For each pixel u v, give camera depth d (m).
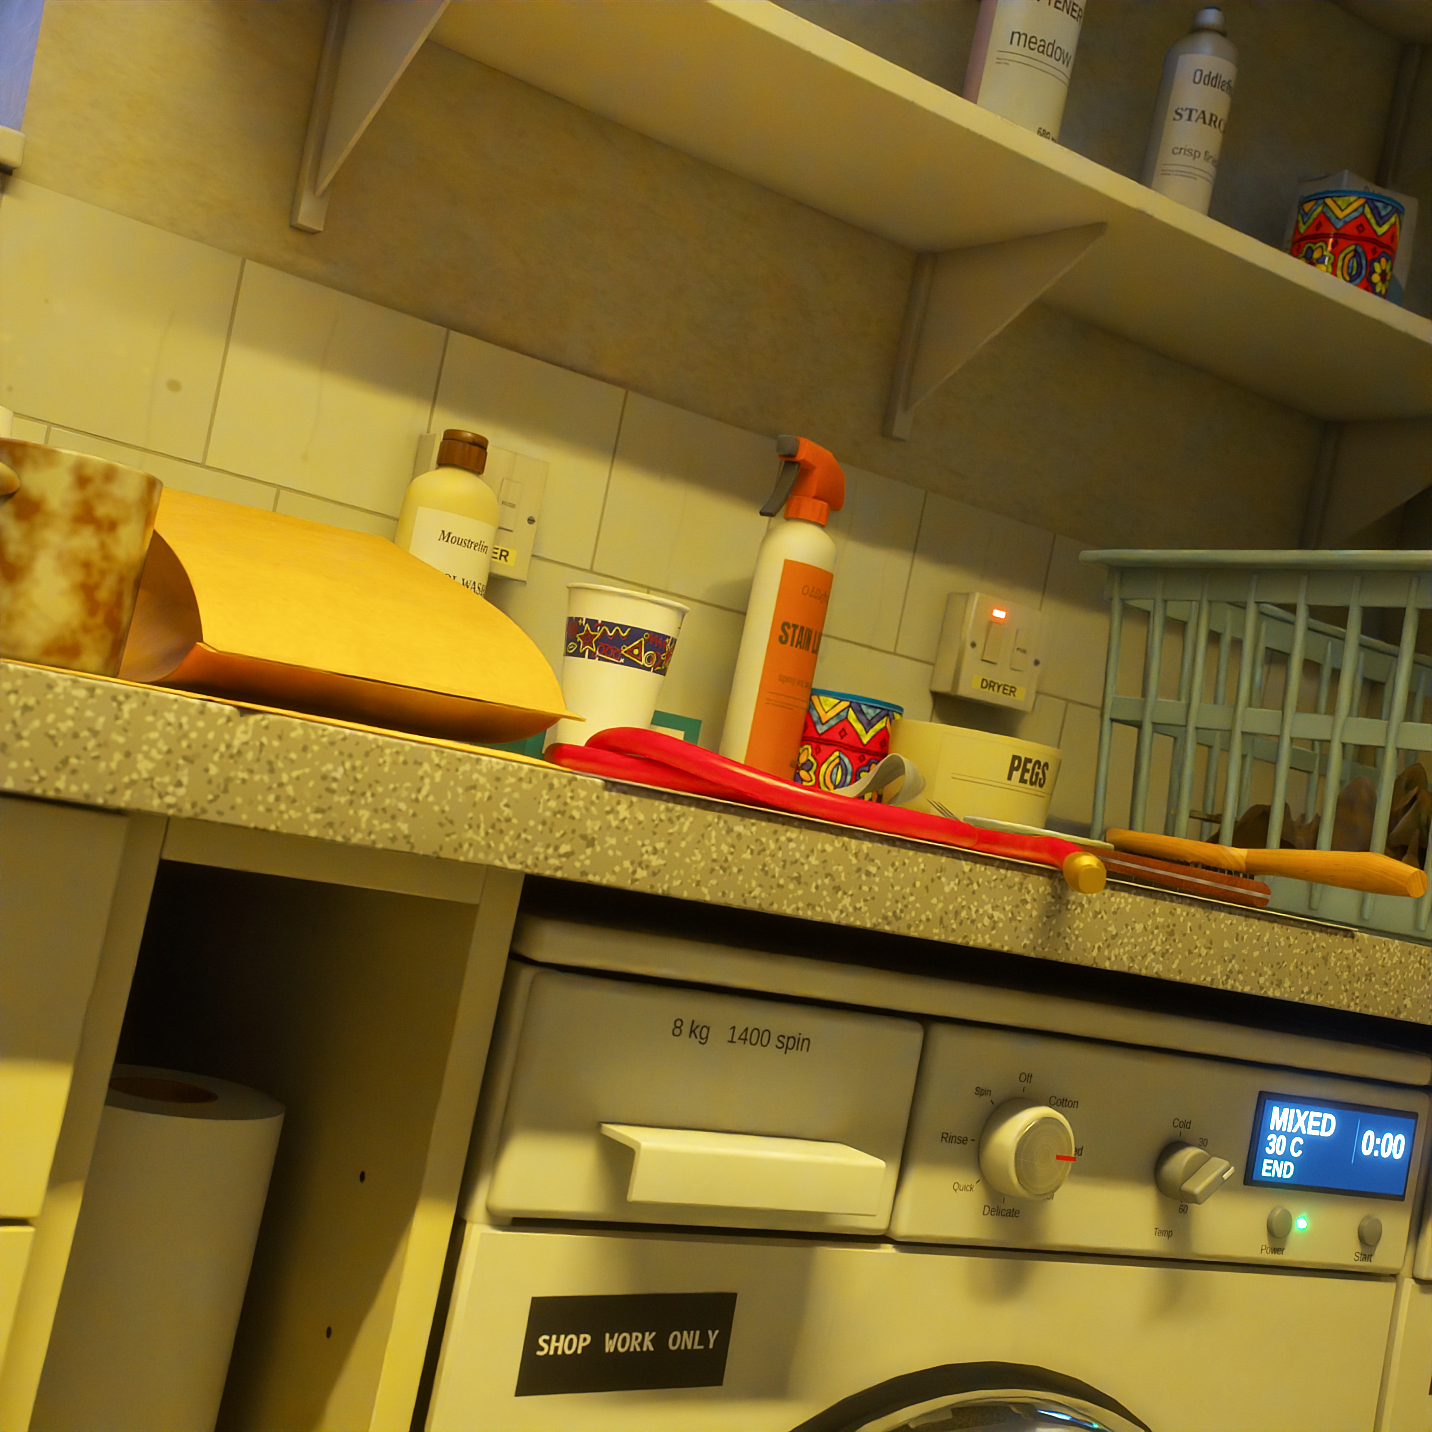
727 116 1.390
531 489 1.384
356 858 0.766
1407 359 1.659
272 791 0.681
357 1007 0.869
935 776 1.375
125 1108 0.804
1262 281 1.525
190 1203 0.810
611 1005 0.821
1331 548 1.882
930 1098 0.924
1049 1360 0.985
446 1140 0.798
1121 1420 0.978
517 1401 0.815
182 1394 0.818
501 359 1.405
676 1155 0.803
